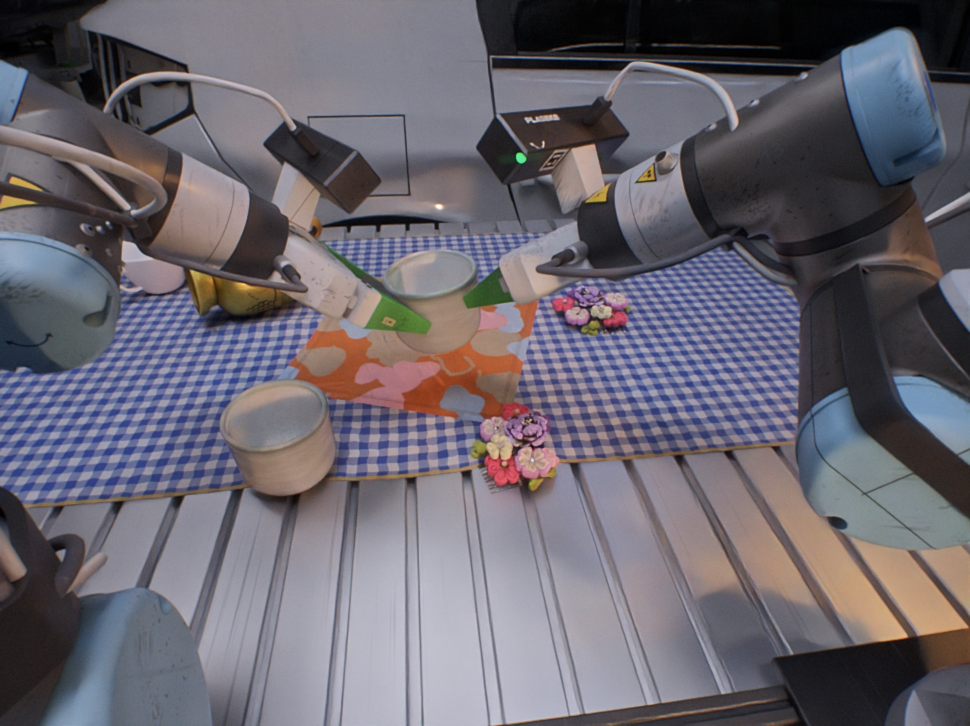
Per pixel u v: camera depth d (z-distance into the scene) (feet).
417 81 2.960
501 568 1.278
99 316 0.701
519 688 1.065
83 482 1.462
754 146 0.761
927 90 0.641
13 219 0.637
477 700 1.047
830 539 1.347
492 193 3.296
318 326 2.066
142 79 0.905
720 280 2.435
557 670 1.093
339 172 0.985
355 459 1.545
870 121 0.658
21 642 0.345
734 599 1.218
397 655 1.114
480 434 1.576
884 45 0.645
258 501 1.425
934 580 1.275
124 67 3.226
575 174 1.033
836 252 0.773
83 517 1.373
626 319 2.071
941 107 3.262
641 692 1.060
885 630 1.158
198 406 1.717
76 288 0.646
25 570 0.359
